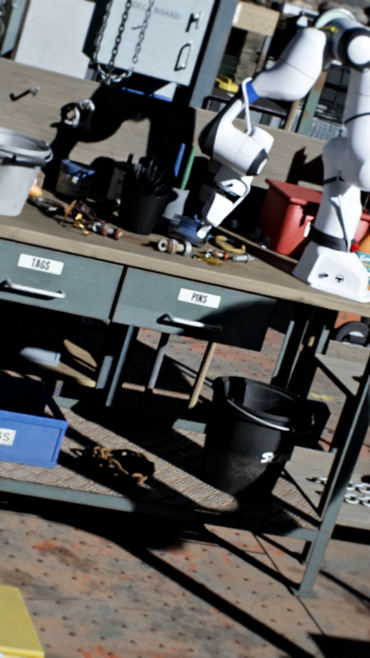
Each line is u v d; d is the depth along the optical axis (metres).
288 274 4.649
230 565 4.904
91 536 4.804
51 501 4.960
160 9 6.332
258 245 4.894
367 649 4.632
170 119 4.928
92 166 4.909
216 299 4.460
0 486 4.486
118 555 4.734
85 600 4.399
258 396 5.028
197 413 6.147
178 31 6.379
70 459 4.744
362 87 4.481
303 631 4.619
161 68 6.408
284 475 5.152
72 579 4.497
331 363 5.264
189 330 4.468
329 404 6.755
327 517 4.798
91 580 4.526
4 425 4.545
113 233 4.420
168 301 4.424
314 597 4.850
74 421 5.052
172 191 4.815
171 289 4.416
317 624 4.687
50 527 4.778
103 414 5.184
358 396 4.964
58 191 4.730
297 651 4.487
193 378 6.541
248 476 4.829
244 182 4.563
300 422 4.800
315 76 4.438
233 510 4.745
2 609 3.157
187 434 5.246
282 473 5.164
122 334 5.241
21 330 5.223
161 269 4.376
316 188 5.128
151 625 4.374
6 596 3.213
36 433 4.582
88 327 6.776
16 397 4.850
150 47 6.369
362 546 5.366
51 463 4.623
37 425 4.575
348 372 5.223
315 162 5.099
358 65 4.395
